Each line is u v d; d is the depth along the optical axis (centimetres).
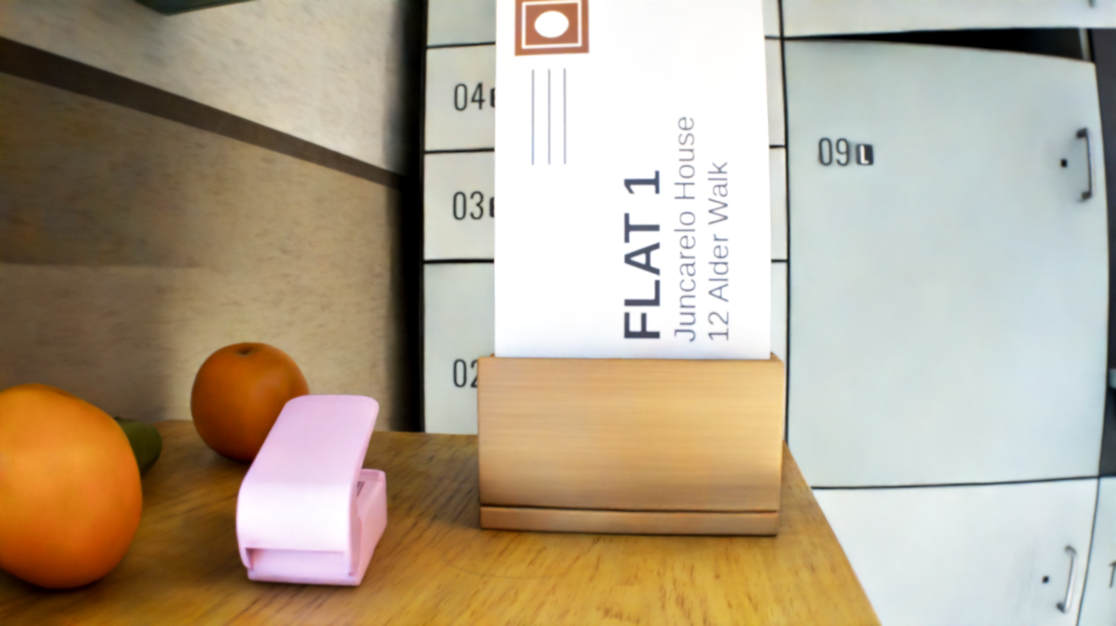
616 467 35.9
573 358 36.1
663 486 35.6
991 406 102.6
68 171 52.9
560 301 37.2
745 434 35.0
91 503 24.3
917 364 104.1
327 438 31.8
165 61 64.0
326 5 95.0
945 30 135.6
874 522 105.6
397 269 122.6
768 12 105.1
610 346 37.0
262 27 80.2
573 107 36.9
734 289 36.1
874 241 104.5
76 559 24.1
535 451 36.4
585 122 36.8
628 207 36.7
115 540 25.3
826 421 106.2
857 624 24.7
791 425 106.9
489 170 111.4
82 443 24.6
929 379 103.9
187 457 50.6
